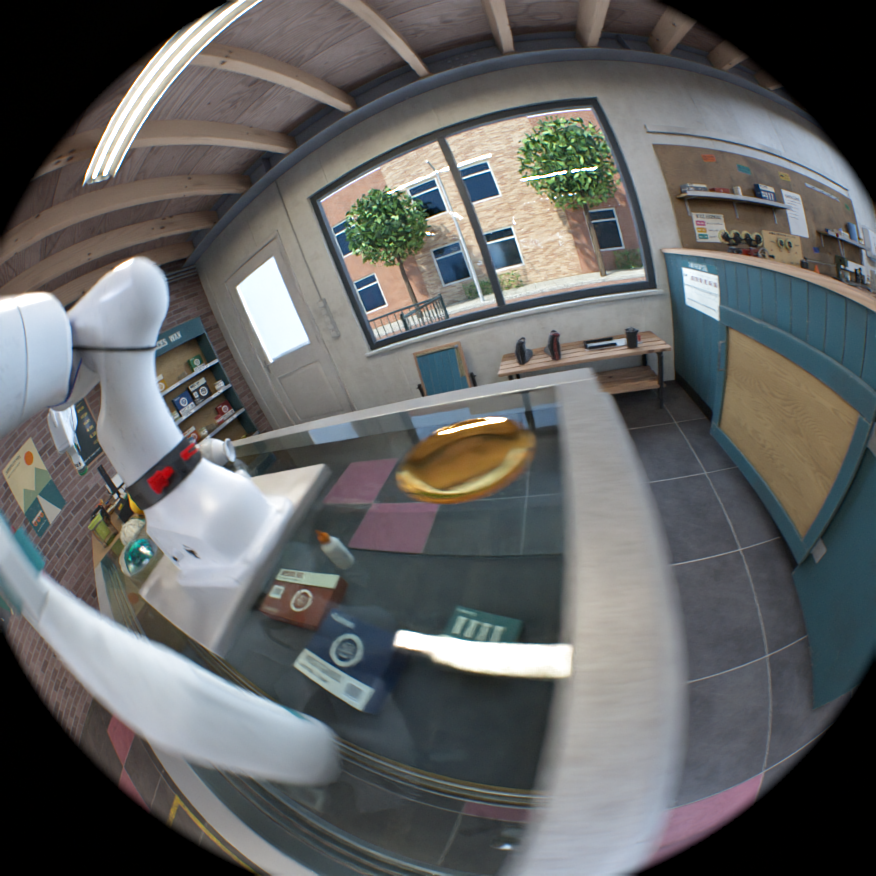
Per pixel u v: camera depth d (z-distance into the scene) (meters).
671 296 1.575
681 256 1.220
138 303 0.179
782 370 0.565
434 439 0.385
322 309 2.344
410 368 2.524
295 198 1.803
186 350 2.365
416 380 2.577
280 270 2.238
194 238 2.036
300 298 2.354
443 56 0.816
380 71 0.887
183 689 0.054
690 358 1.537
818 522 0.383
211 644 0.169
